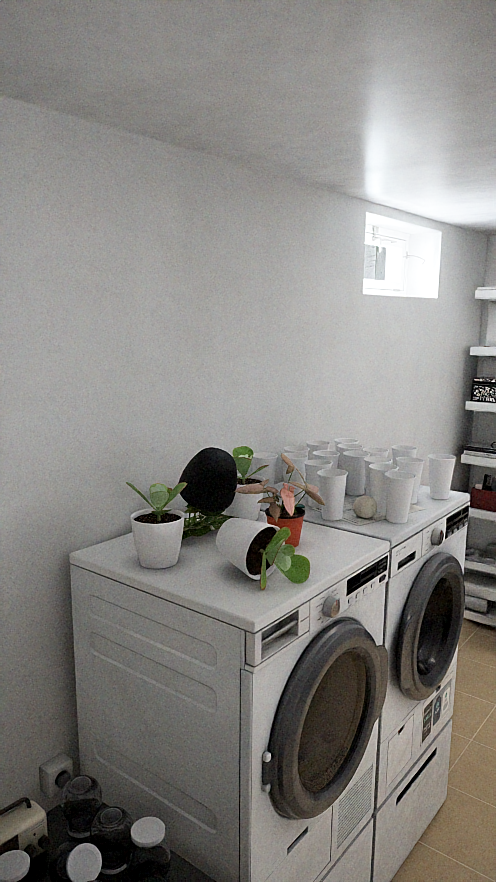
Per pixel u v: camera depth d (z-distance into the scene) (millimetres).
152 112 1514
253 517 1898
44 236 1528
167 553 1535
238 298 2109
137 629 1526
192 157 1869
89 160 1598
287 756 1396
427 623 2218
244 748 1357
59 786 1700
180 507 2018
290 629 1438
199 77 1287
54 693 1723
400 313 3044
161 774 1544
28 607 1624
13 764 1649
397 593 1842
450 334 3555
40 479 1604
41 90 1369
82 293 1632
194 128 1643
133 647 1537
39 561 1633
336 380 2662
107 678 1621
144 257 1776
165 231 1824
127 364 1777
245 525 1480
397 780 2028
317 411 2577
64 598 1709
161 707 1506
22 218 1478
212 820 1462
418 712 2098
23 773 1677
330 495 1892
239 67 1233
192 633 1403
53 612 1687
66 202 1563
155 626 1483
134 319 1776
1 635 1573
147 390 1847
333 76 1276
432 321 3344
